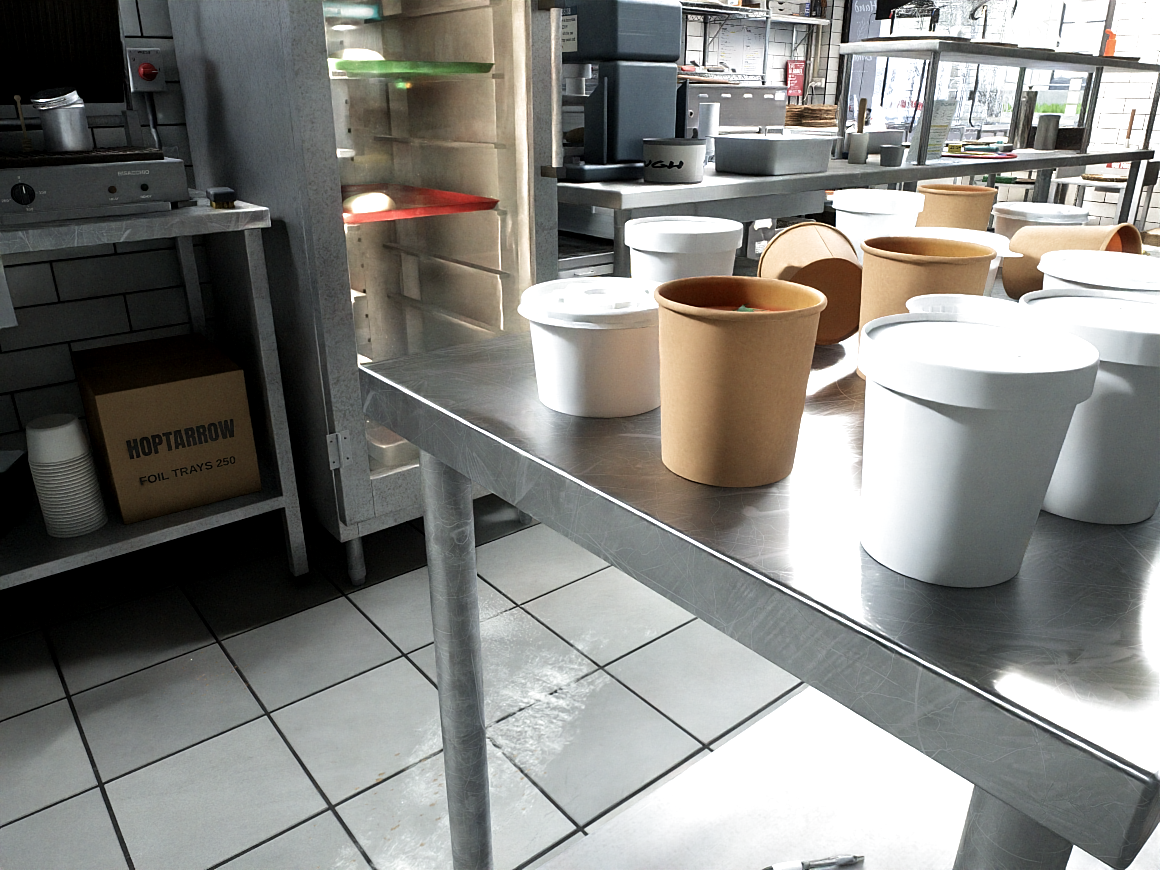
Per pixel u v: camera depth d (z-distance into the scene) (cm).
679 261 67.9
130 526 179.6
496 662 176.7
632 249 70.8
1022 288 88.8
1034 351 37.0
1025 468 35.3
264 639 183.8
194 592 201.1
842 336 75.5
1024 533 37.4
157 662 175.9
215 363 188.8
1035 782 30.4
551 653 179.6
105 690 167.3
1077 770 29.0
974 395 33.5
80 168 158.1
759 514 44.8
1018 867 35.3
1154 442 41.4
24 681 169.4
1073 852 104.8
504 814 138.9
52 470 169.0
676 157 212.5
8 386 205.3
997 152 361.7
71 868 127.7
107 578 206.7
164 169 167.4
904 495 37.5
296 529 198.6
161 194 168.5
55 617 190.8
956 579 37.8
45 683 169.0
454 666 78.0
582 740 155.1
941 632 34.8
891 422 37.0
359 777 146.4
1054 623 35.4
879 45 281.5
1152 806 27.7
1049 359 35.9
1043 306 45.1
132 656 177.6
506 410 59.6
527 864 129.8
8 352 203.3
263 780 145.4
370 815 138.5
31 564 164.6
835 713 129.6
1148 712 30.1
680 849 106.0
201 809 139.2
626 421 57.6
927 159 300.5
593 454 52.3
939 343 38.1
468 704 80.0
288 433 190.1
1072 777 29.2
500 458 55.0
